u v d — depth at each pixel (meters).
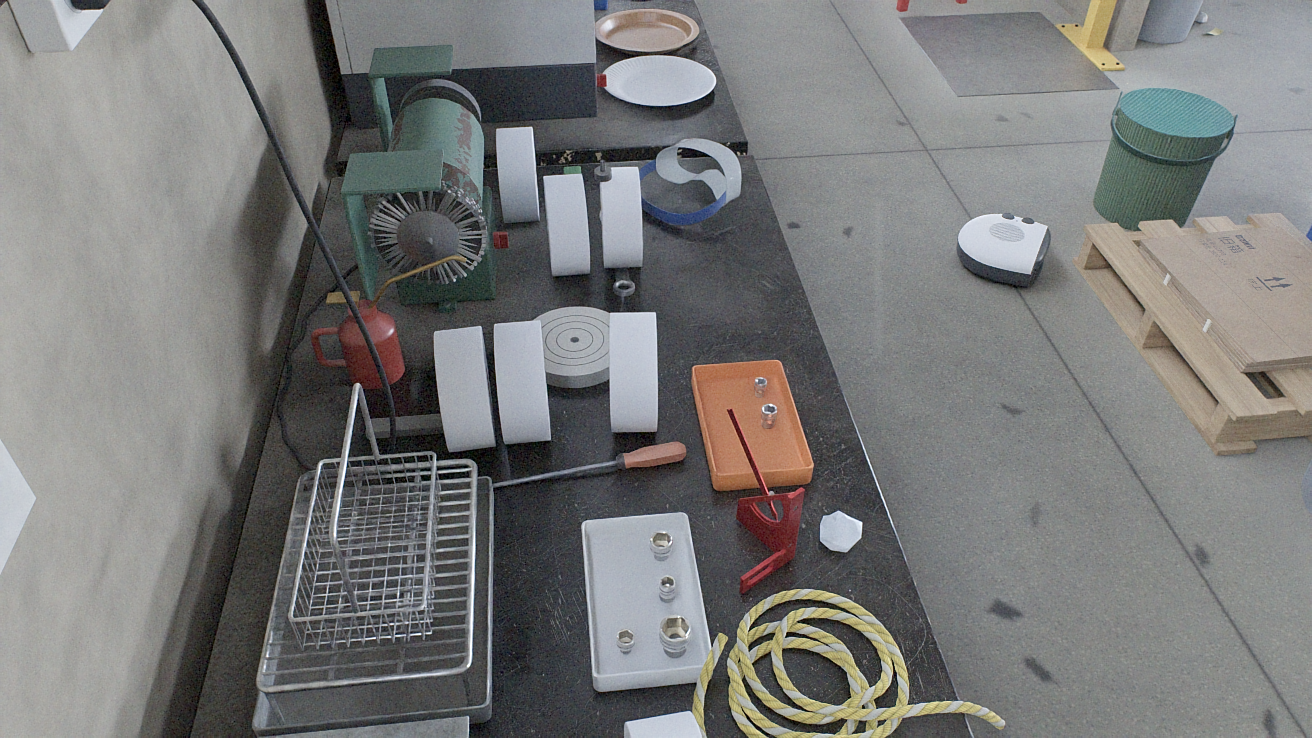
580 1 1.756
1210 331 2.474
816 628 1.034
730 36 4.170
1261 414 2.269
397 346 1.318
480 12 1.749
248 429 1.263
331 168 1.844
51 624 0.764
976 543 2.150
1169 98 3.006
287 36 1.596
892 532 1.145
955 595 2.048
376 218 1.266
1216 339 2.454
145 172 1.002
